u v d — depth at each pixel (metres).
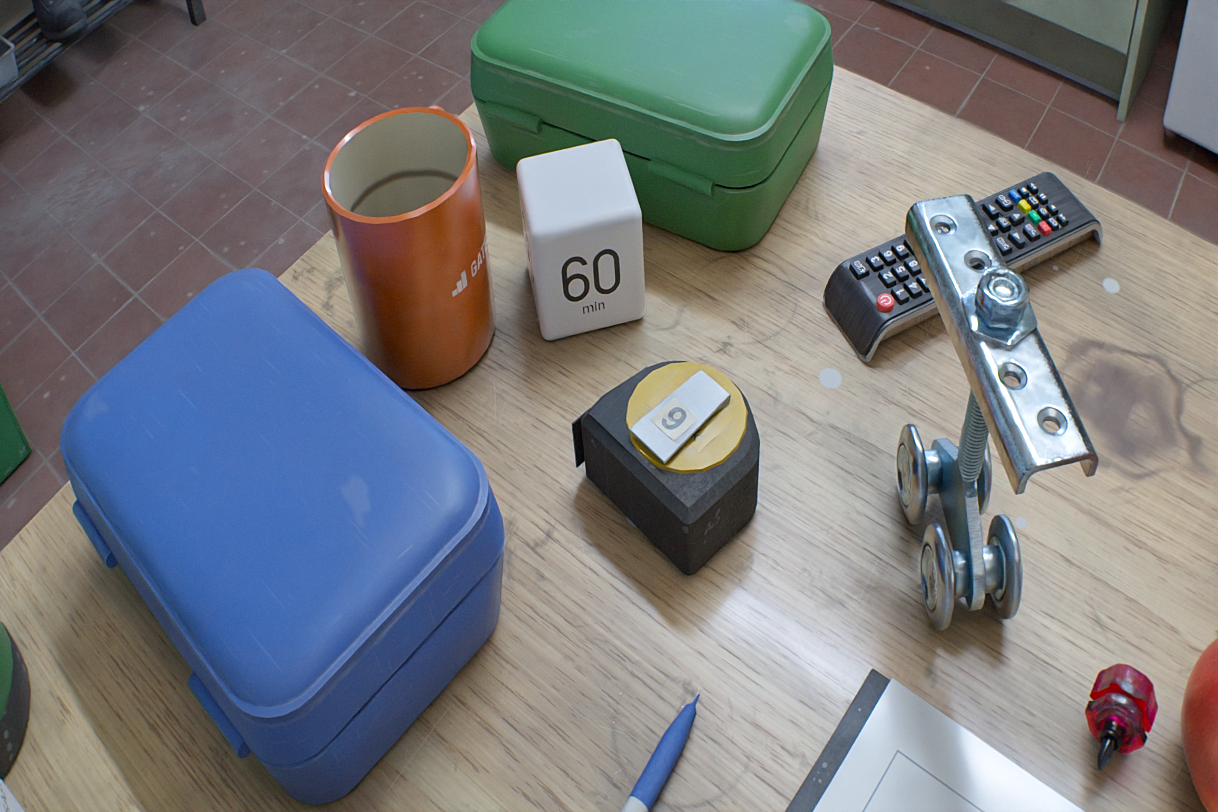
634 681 0.459
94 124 2.239
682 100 0.587
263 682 0.380
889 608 0.472
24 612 0.492
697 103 0.583
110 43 2.468
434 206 0.507
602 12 0.650
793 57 0.609
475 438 0.549
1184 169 1.905
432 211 0.508
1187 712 0.391
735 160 0.577
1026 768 0.418
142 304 1.843
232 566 0.411
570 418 0.553
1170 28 2.222
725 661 0.462
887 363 0.563
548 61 0.621
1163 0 2.053
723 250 0.623
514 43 0.634
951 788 0.412
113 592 0.499
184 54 2.386
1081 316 0.575
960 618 0.465
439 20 2.365
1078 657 0.447
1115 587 0.467
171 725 0.453
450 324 0.550
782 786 0.424
